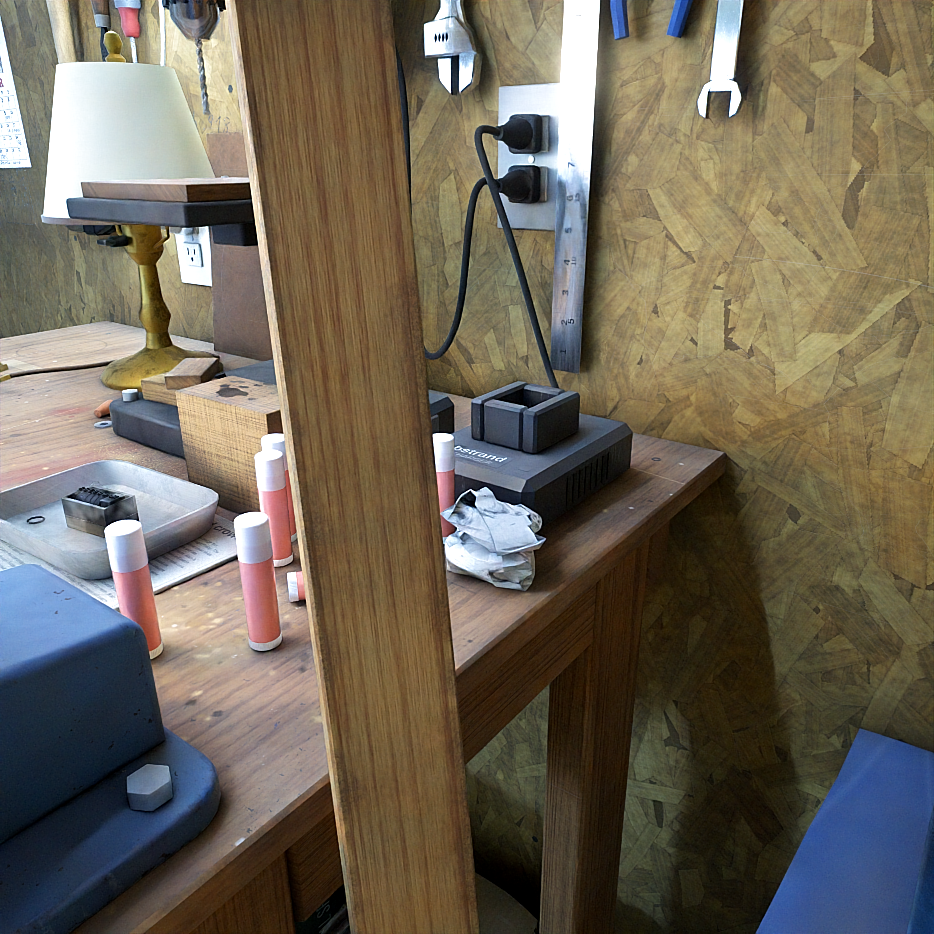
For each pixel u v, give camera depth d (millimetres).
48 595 290
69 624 271
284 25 182
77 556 420
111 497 475
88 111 698
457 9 638
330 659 211
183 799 272
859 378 554
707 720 720
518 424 504
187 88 894
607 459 538
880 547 580
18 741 248
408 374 204
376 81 190
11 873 244
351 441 203
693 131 572
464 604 415
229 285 918
